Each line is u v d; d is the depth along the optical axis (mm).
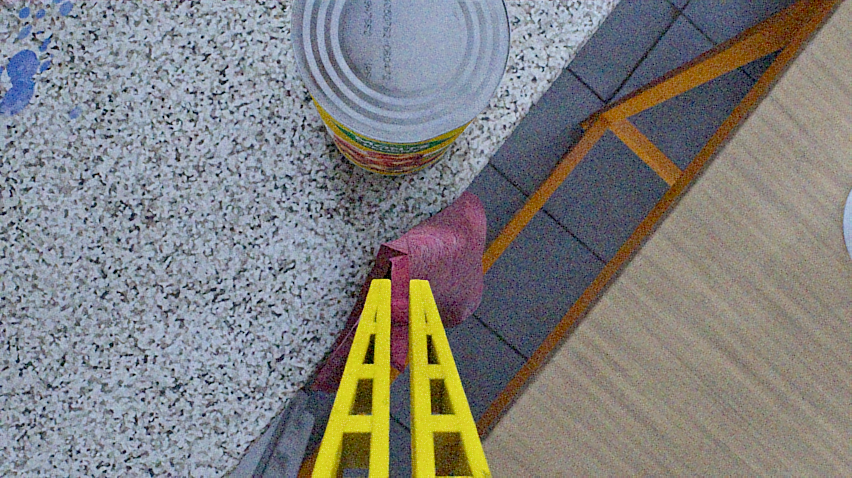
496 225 1212
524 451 471
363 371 92
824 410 504
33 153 253
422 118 173
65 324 255
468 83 175
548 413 473
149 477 259
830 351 504
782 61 531
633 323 482
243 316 264
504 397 502
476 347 1206
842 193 506
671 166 1116
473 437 83
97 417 256
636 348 483
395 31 172
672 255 487
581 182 1235
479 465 79
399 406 1187
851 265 507
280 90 266
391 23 171
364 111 171
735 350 493
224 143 263
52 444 254
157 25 260
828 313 504
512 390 498
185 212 261
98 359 256
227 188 263
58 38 255
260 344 265
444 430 83
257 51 265
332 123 187
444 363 95
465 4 174
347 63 170
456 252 184
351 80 170
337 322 269
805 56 502
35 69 253
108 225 257
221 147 263
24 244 253
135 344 258
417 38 172
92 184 256
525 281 1220
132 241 258
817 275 503
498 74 176
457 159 276
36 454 253
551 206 1227
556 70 283
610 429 480
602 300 479
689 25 1266
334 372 330
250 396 264
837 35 506
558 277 1229
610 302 480
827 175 505
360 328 101
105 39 257
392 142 171
